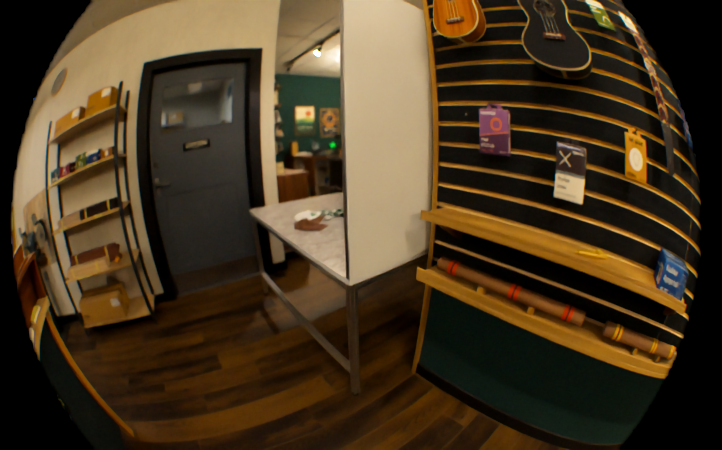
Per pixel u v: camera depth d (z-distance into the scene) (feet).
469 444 2.379
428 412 3.225
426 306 3.681
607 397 1.028
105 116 3.214
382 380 4.056
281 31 8.760
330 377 4.150
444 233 3.197
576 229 1.758
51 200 2.304
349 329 3.269
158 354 3.842
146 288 5.444
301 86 17.508
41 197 1.754
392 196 2.999
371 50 2.327
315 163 14.735
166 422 2.212
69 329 2.563
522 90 1.898
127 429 1.300
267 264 7.871
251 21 5.380
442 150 2.952
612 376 1.107
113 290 4.170
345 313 6.118
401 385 3.902
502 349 2.699
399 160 2.939
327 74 17.810
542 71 1.615
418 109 2.951
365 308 6.303
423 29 2.693
